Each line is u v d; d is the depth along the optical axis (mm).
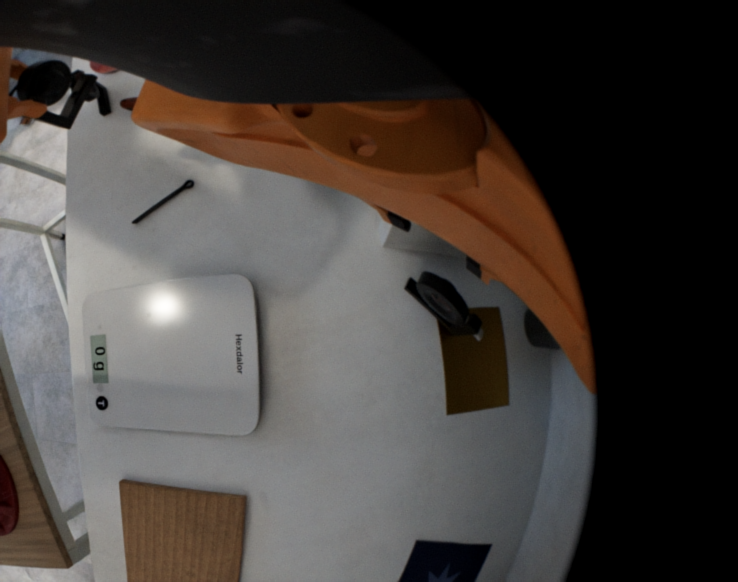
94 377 451
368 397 302
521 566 144
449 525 254
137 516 462
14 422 576
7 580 2103
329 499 339
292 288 325
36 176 1393
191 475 425
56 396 1526
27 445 586
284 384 349
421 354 260
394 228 200
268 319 346
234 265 352
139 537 467
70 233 454
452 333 229
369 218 258
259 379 348
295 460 355
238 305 342
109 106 375
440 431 258
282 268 326
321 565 351
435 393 257
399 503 293
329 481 337
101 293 424
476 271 75
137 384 420
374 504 310
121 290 409
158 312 390
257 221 327
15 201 1487
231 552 399
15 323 1594
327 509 342
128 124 372
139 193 390
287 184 297
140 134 368
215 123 62
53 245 1402
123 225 410
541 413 152
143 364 412
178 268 386
